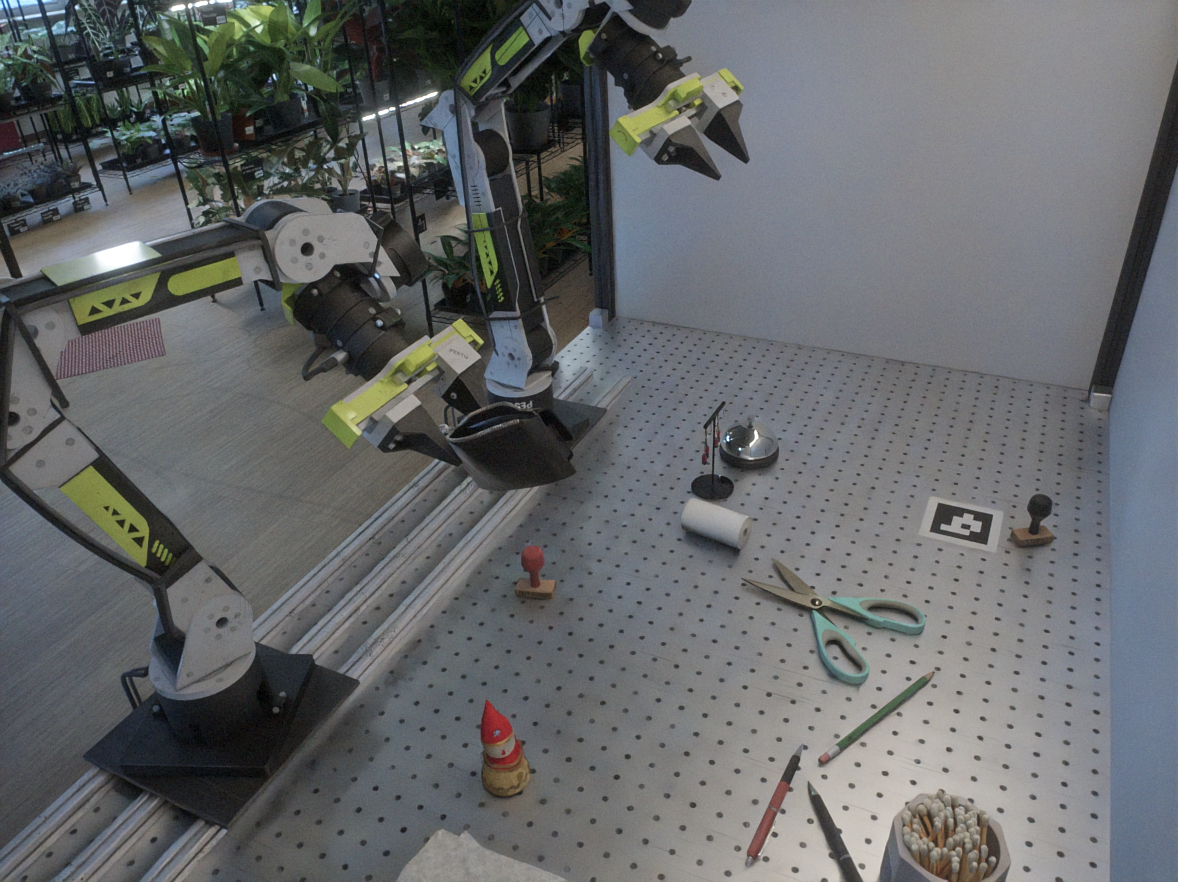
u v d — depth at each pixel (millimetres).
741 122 1433
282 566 2555
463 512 1201
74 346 3908
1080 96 1216
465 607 1041
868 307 1496
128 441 3190
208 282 679
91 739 2045
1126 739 779
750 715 890
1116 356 1336
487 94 1055
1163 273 1116
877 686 914
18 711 2125
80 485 670
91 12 5513
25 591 2504
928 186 1360
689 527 1123
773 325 1588
